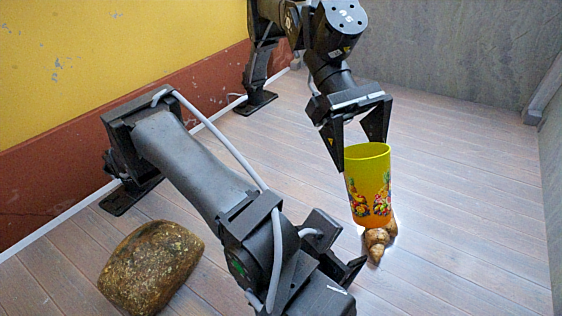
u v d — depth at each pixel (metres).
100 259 0.553
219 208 0.266
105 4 0.688
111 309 0.479
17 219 0.663
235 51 1.120
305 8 0.383
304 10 0.386
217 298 0.487
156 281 0.451
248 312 0.468
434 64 0.986
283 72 1.240
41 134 0.655
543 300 0.468
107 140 0.788
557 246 0.512
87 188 0.785
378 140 0.454
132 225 0.615
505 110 0.932
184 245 0.502
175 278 0.476
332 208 0.634
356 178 0.415
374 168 0.400
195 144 0.321
